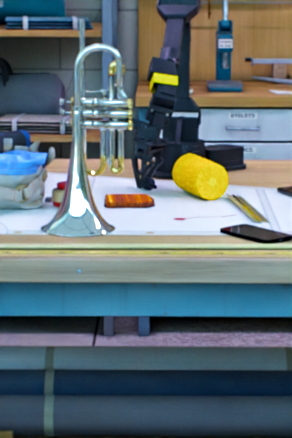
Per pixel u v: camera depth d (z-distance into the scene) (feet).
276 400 10.366
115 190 10.239
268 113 15.048
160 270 7.974
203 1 16.572
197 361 11.256
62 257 8.012
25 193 9.344
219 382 10.789
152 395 10.762
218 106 14.995
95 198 9.905
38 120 15.315
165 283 8.257
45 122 15.291
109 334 15.638
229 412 10.298
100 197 9.946
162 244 8.274
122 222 9.035
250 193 10.132
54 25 15.088
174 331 15.845
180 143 10.839
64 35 14.941
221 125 15.077
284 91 15.487
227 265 7.967
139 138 10.128
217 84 15.470
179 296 8.274
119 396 10.418
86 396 10.415
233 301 8.279
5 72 16.106
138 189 10.285
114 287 8.263
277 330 15.904
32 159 9.398
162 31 16.647
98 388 10.769
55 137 15.170
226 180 9.865
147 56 16.709
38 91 15.999
